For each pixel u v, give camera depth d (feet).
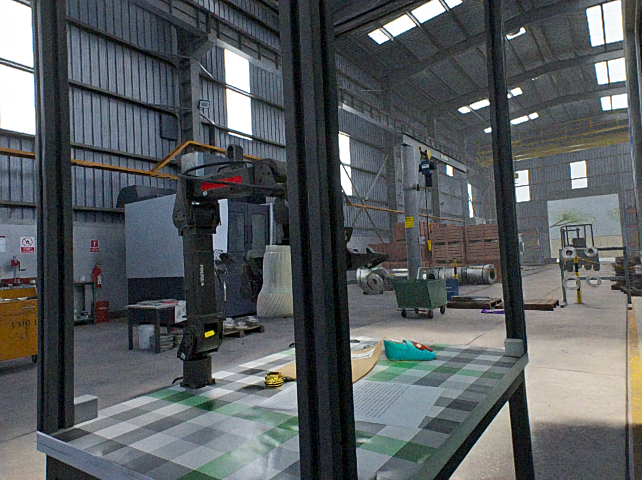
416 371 3.099
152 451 1.989
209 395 2.781
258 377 3.149
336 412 1.264
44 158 2.372
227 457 1.879
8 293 16.030
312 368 1.316
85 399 2.464
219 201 26.001
